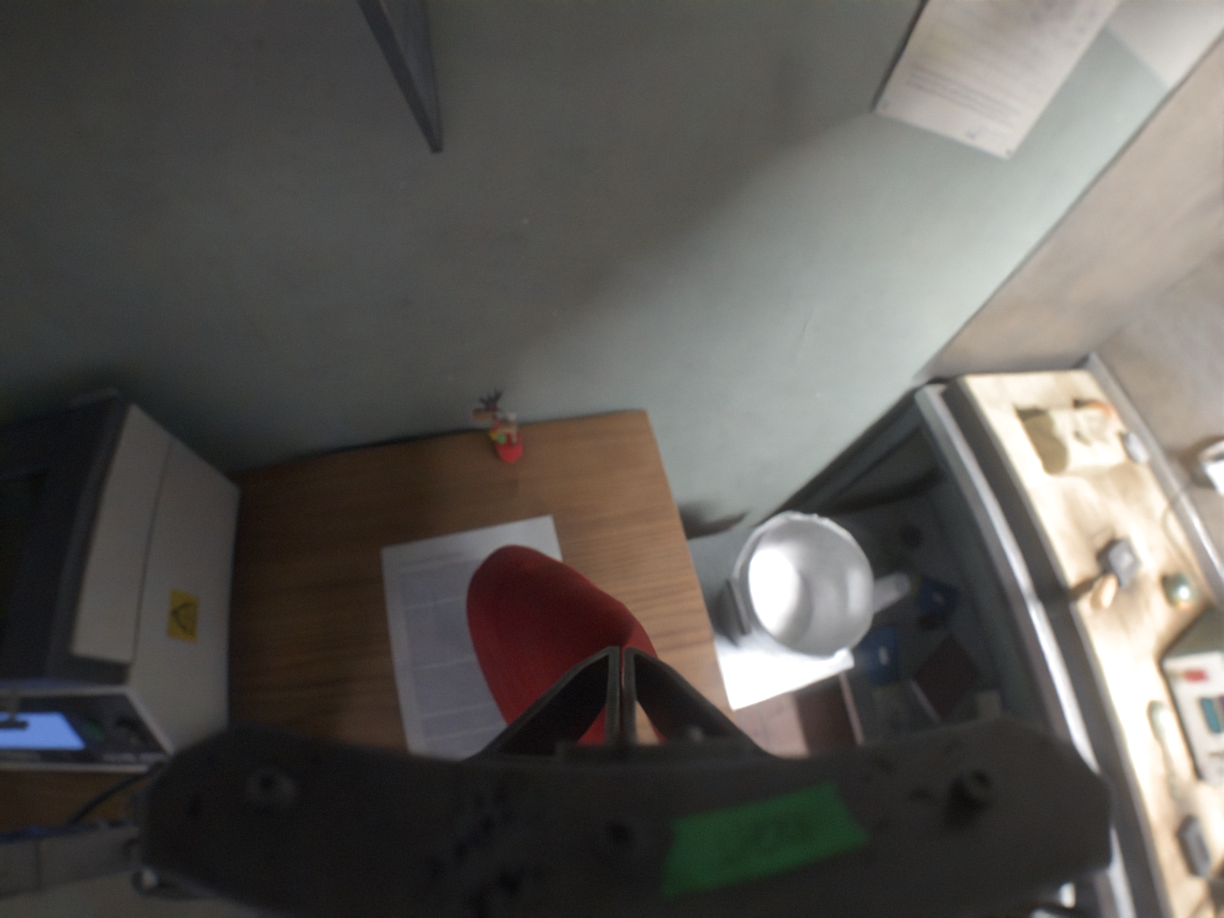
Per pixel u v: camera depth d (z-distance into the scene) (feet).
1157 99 0.785
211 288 0.974
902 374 2.342
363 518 1.663
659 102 0.876
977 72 0.791
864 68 0.814
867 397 2.522
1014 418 2.107
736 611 2.332
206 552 1.309
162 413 1.300
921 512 4.472
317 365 1.377
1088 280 1.697
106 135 0.543
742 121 0.944
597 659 0.334
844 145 1.025
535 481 1.822
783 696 4.199
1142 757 1.253
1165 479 2.082
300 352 1.301
